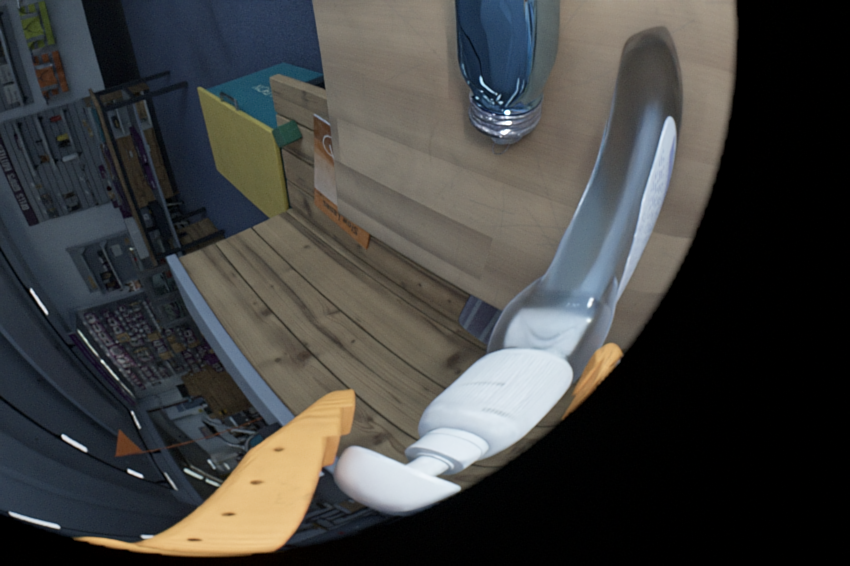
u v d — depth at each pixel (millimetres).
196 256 990
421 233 233
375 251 760
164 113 4670
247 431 1086
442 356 449
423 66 211
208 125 1668
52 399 3013
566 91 124
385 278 736
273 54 1937
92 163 5263
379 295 691
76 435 2645
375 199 278
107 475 2093
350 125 291
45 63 4629
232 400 5235
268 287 819
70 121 5106
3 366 2572
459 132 193
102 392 5173
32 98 4889
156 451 3733
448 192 206
